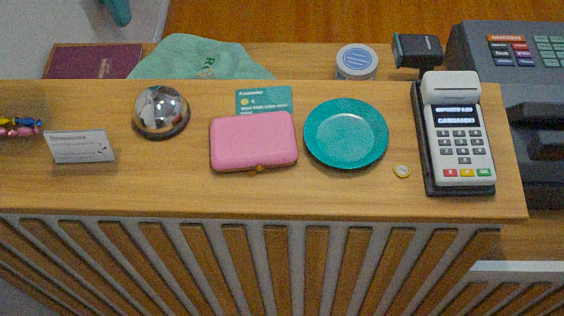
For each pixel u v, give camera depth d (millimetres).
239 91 792
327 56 1229
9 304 1124
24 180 725
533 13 2297
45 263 933
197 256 863
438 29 2259
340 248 831
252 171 707
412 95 762
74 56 1231
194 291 1050
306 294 1039
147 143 751
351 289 998
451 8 2323
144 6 2049
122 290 1101
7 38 1101
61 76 1201
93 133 700
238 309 1203
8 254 900
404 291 1000
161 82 808
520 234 987
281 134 716
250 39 2259
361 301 1106
